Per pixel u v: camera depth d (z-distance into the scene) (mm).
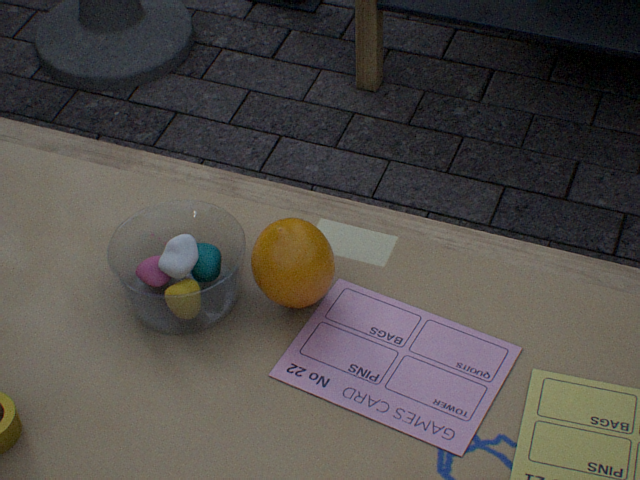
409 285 920
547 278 921
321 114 2174
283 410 841
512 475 797
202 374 865
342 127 2148
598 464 801
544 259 936
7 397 830
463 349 873
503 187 2034
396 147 2106
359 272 931
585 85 2213
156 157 1032
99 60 2232
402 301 909
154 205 989
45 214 985
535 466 802
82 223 977
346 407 840
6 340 892
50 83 2266
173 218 978
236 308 908
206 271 900
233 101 2206
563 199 2010
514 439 819
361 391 849
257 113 2181
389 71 2258
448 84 2225
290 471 805
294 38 2337
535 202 2000
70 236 967
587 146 2094
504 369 859
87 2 2231
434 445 816
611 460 803
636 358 865
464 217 1981
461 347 874
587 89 2207
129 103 2210
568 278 921
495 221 1972
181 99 2214
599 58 2267
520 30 1997
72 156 1035
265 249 857
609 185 2023
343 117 2166
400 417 832
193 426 833
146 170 1020
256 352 878
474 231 959
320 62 2282
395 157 2088
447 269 931
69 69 2232
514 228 1960
